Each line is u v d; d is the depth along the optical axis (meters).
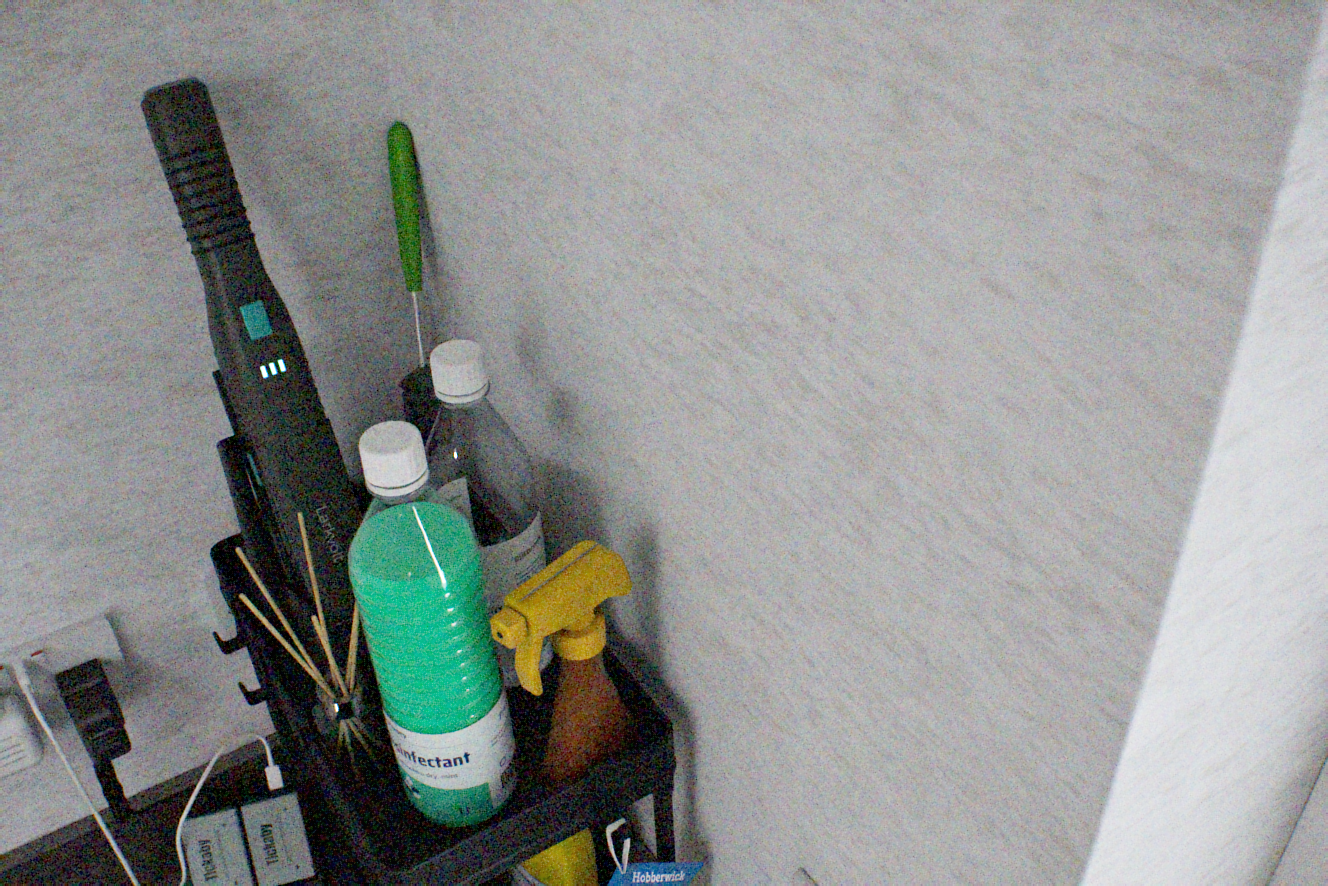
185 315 0.897
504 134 0.762
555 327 0.803
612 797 0.798
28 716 0.945
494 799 0.800
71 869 1.068
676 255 0.634
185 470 0.960
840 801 0.698
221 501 0.991
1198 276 0.366
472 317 0.932
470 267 0.897
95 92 0.785
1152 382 0.397
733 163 0.559
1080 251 0.403
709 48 0.542
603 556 0.731
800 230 0.534
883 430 0.535
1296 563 0.476
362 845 0.769
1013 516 0.481
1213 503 0.406
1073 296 0.413
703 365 0.652
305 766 0.849
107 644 0.987
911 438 0.520
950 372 0.483
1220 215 0.352
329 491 0.836
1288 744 0.593
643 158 0.627
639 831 1.040
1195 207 0.358
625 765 0.793
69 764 0.950
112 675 1.005
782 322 0.572
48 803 1.043
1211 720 0.512
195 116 0.767
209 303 0.803
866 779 0.662
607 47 0.617
